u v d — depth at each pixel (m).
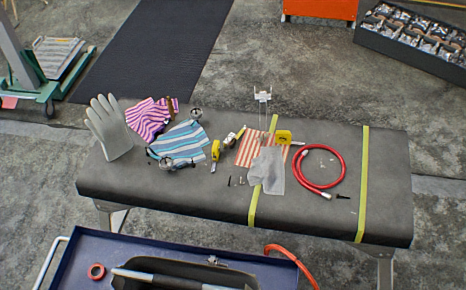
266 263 1.299
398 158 1.370
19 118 2.744
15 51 2.519
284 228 1.285
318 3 3.091
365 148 1.414
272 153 1.407
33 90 2.795
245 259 1.306
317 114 2.590
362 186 1.309
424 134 2.429
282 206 1.279
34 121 2.712
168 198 1.334
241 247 2.022
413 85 2.725
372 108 2.599
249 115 1.550
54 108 2.732
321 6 3.104
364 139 1.442
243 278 1.136
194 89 2.813
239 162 1.400
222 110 1.585
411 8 3.379
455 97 2.628
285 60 2.966
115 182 1.380
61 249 2.059
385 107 2.599
